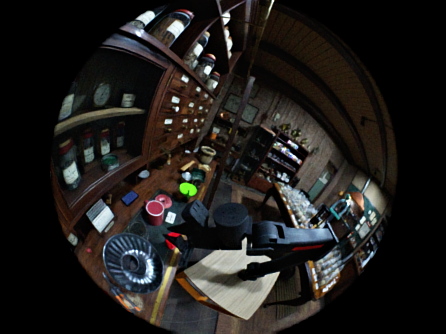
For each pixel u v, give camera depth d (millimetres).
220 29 226
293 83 1577
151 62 157
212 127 2812
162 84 269
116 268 100
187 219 174
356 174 1975
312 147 2638
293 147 2508
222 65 727
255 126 2689
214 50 482
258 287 268
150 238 321
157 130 406
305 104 1941
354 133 1048
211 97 872
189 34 179
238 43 572
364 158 1136
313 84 1134
